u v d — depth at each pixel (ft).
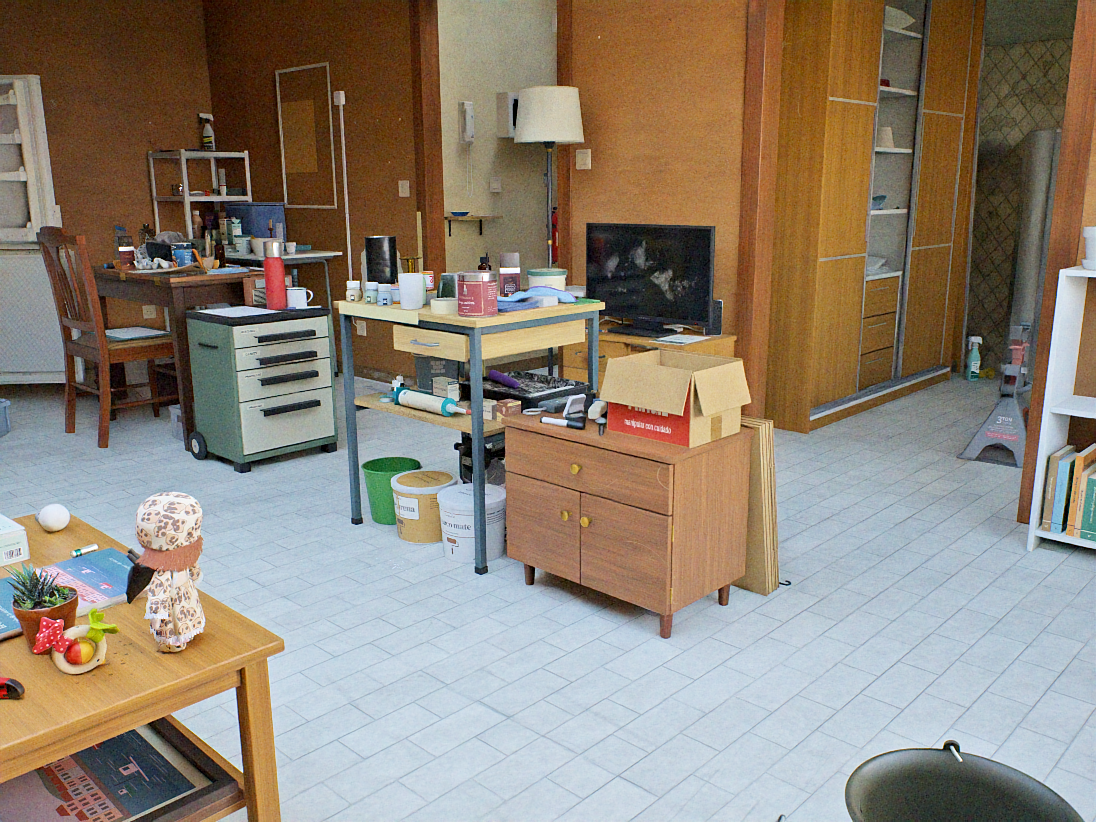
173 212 20.481
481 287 8.454
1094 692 6.869
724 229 12.299
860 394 15.531
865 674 7.142
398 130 16.483
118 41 19.117
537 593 8.606
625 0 12.739
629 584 7.703
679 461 7.232
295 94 18.441
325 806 5.652
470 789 5.804
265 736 4.920
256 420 12.282
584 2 13.218
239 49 19.543
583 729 6.440
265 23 18.725
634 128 13.005
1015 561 9.271
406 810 5.611
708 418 7.513
